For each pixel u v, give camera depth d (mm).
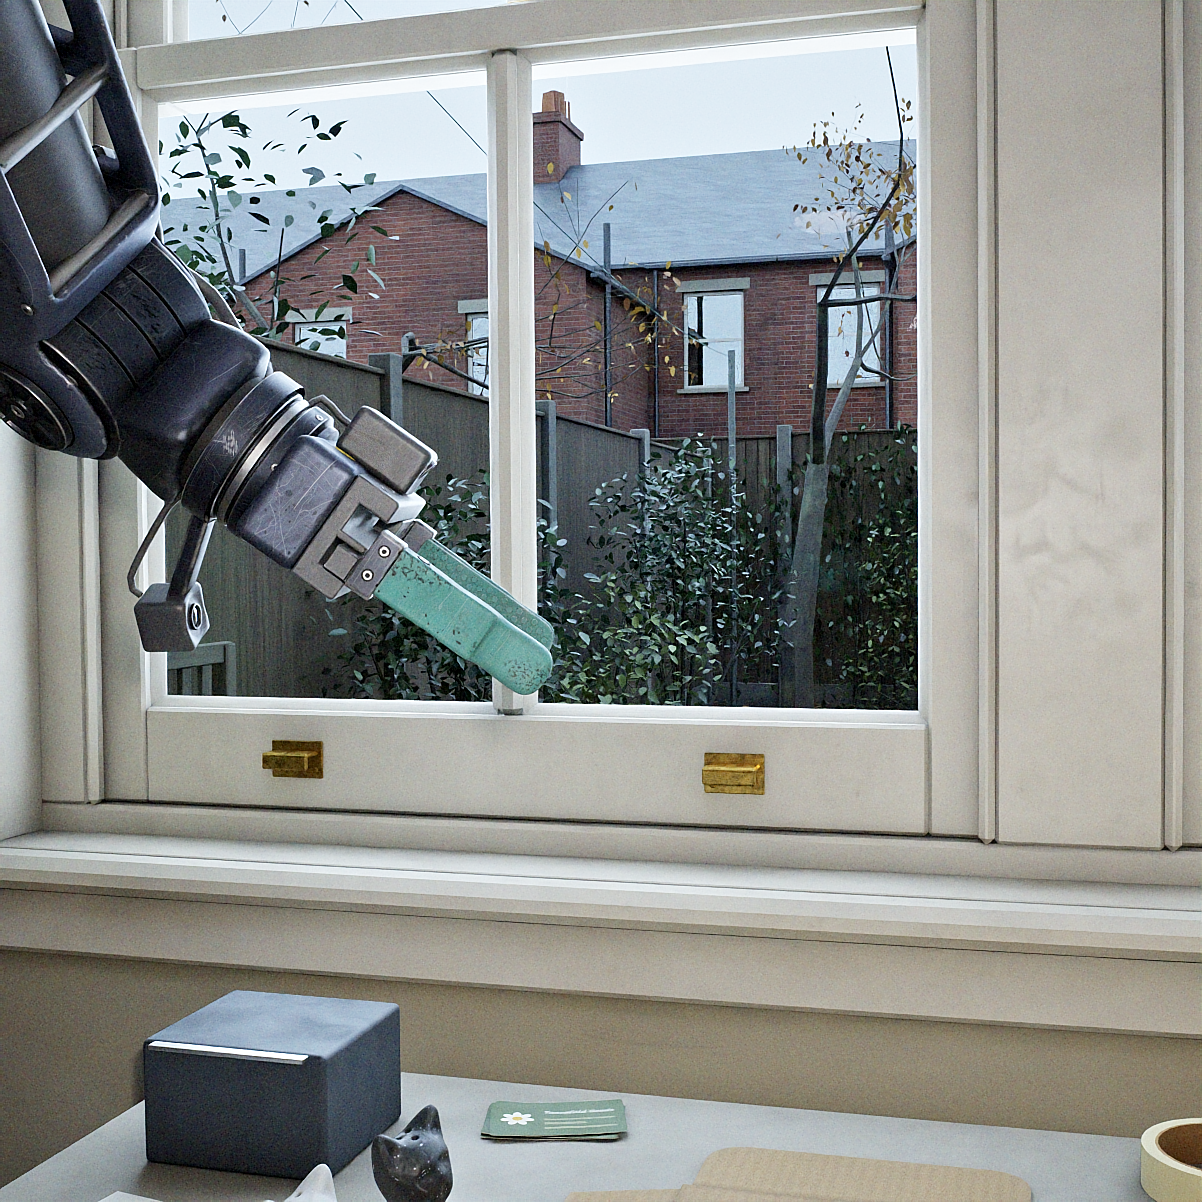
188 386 608
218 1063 882
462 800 1265
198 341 622
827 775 1181
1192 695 1106
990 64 1113
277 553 586
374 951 1175
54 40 539
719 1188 852
